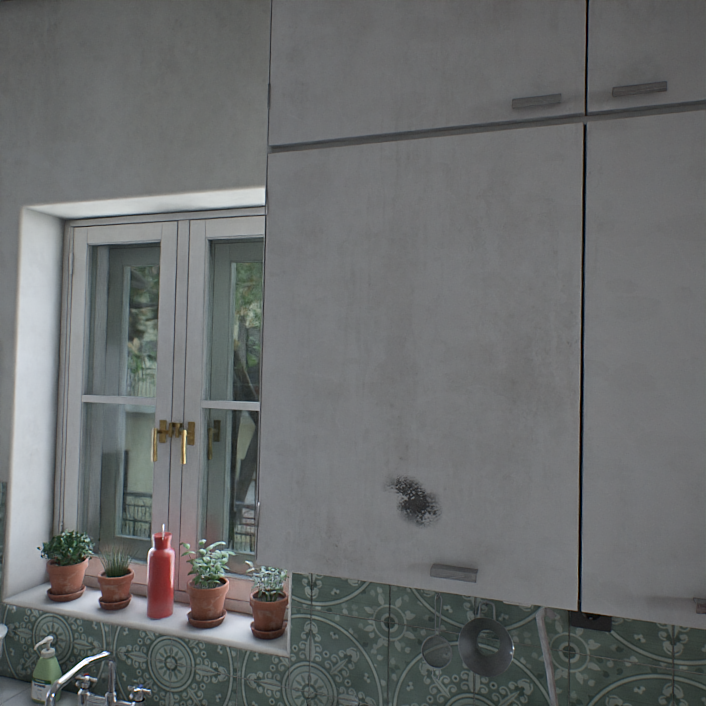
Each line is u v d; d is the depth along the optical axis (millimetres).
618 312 1017
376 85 1169
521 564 1052
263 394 1222
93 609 1779
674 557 977
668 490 983
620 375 1012
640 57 1020
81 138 1812
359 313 1163
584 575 1019
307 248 1203
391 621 1454
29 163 1873
